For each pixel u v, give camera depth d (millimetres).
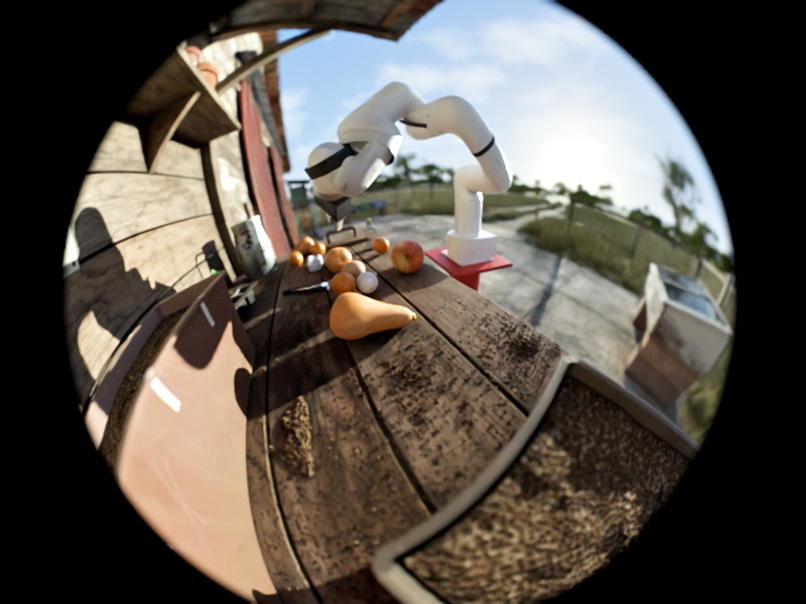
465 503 63
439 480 109
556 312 1441
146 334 108
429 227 4495
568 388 119
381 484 110
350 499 98
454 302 318
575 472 59
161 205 171
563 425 93
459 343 240
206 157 321
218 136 297
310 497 95
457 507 61
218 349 147
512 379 181
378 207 6639
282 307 360
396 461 129
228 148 598
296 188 4322
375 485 110
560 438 85
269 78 1261
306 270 522
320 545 57
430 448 135
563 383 125
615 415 75
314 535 64
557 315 1406
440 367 211
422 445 139
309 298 379
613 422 71
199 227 351
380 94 221
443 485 105
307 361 234
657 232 1536
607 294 1525
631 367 672
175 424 52
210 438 81
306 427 154
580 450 70
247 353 216
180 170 215
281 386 198
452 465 119
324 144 237
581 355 998
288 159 3615
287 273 526
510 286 1899
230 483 69
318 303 358
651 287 715
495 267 496
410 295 350
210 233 420
